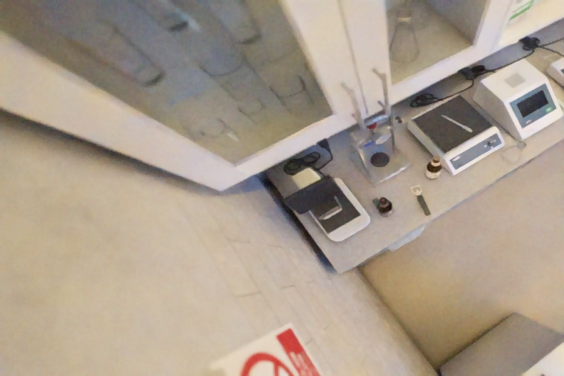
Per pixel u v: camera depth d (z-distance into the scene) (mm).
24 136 377
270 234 940
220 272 546
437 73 781
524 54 1587
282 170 1347
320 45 487
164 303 385
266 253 802
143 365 305
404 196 1307
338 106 664
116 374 278
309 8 419
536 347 1379
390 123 1065
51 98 340
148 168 583
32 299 261
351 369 752
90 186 416
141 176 542
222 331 442
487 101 1385
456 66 805
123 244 394
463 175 1343
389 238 1242
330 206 934
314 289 937
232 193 901
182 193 631
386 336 1345
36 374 229
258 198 1109
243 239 736
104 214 402
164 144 487
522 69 1351
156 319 357
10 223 290
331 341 766
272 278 724
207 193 742
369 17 492
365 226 1236
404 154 1378
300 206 885
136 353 308
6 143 348
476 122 1318
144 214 474
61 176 384
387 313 1793
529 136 1414
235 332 466
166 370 323
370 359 933
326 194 908
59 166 393
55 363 244
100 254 353
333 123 714
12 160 339
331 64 538
